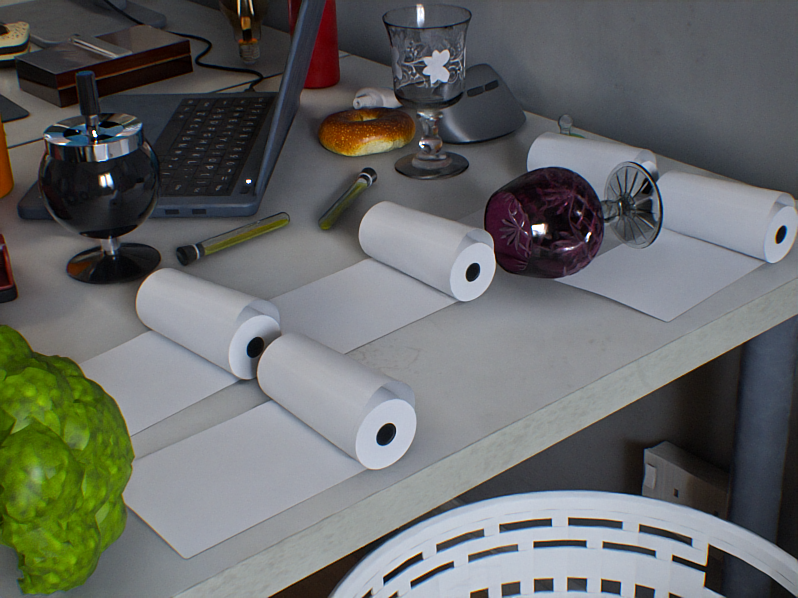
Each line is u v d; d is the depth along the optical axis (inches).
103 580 29.41
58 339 39.63
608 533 43.51
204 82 61.74
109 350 38.86
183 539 30.52
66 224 41.95
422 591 42.73
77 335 39.81
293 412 34.30
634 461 59.66
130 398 36.28
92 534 27.78
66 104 59.31
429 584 42.84
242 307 36.33
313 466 33.04
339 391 32.75
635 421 58.74
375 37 64.65
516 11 56.29
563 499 43.23
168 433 34.71
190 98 57.74
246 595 30.22
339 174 50.64
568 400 35.65
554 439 35.83
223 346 36.20
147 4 75.27
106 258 43.62
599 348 37.78
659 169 49.74
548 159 47.40
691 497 55.48
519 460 35.14
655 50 50.94
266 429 34.65
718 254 42.96
